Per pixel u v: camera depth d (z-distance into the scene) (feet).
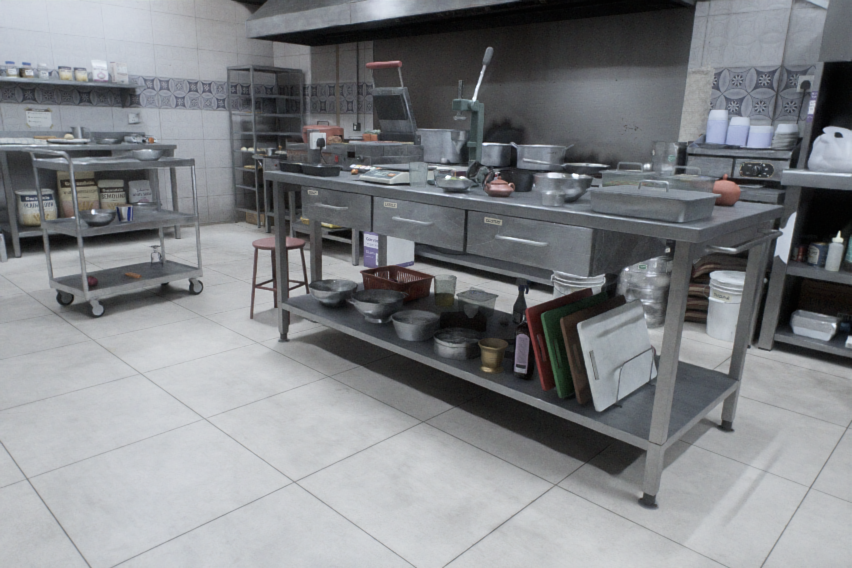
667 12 12.728
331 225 16.971
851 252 9.846
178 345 10.214
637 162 13.728
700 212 5.758
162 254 13.736
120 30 18.690
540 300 13.459
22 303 12.224
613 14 13.515
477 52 16.216
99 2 18.130
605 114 14.059
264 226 21.693
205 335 10.718
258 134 20.672
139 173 19.953
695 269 11.943
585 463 6.969
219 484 6.374
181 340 10.447
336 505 6.081
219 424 7.622
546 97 15.023
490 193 7.130
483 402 8.431
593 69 14.066
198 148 21.211
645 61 13.221
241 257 16.807
